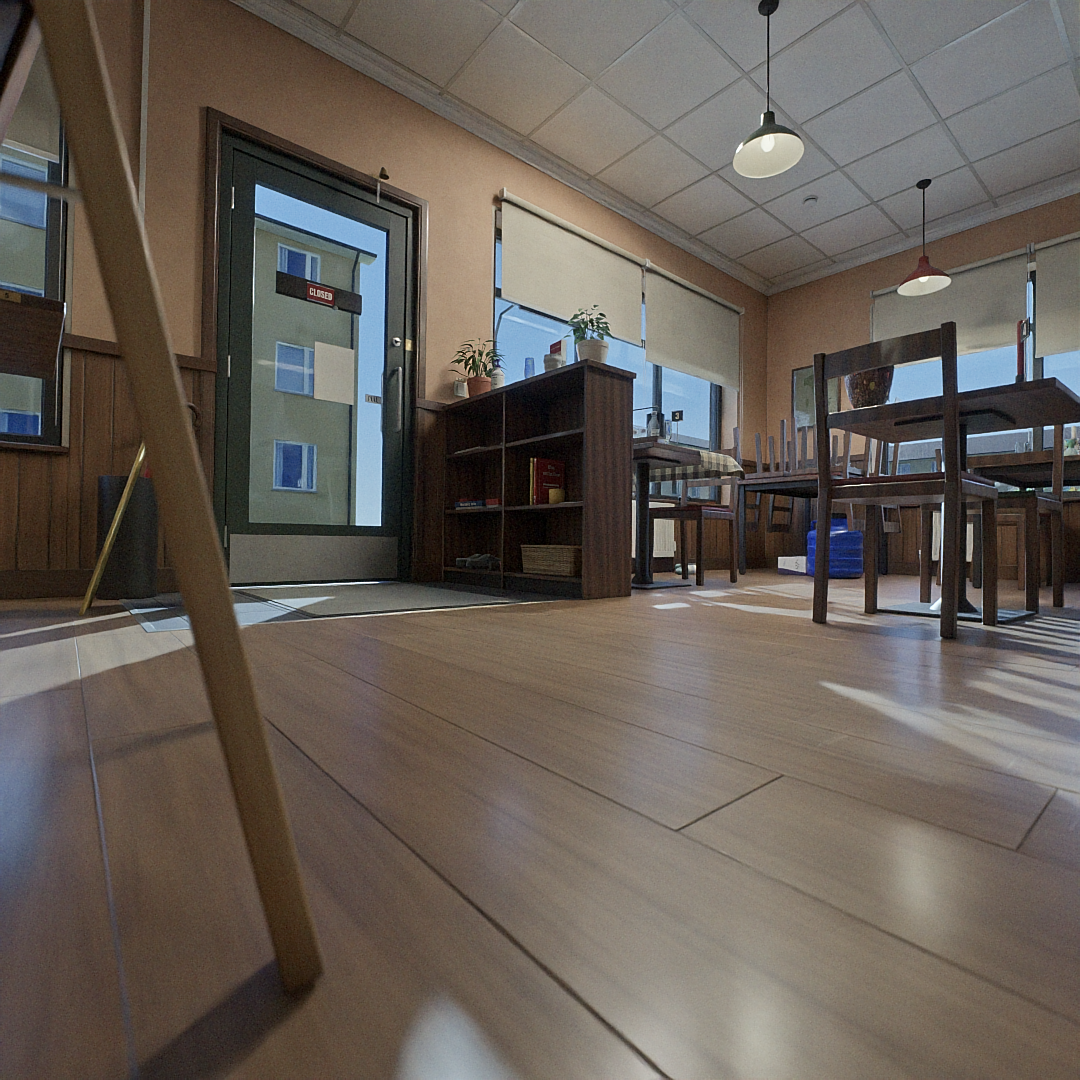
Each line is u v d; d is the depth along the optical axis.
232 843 0.469
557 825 0.507
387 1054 0.279
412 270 3.303
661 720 0.809
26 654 1.189
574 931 0.369
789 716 0.835
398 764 0.639
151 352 0.282
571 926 0.374
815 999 0.316
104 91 0.272
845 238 4.836
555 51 3.019
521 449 2.972
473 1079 0.266
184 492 0.289
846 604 2.394
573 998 0.315
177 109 2.543
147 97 2.459
